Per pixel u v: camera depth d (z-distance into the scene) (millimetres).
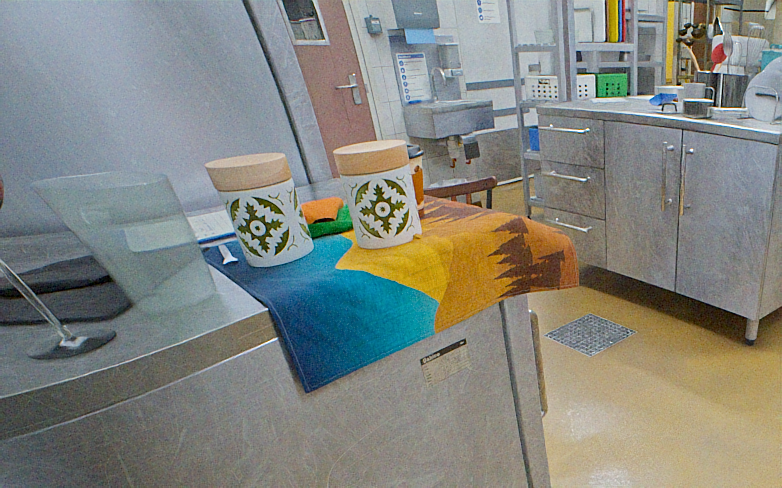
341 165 647
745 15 8701
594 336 2372
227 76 935
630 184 2197
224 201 631
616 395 2021
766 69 1884
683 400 2006
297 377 657
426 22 2781
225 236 822
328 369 668
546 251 861
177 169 942
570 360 2205
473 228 774
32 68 779
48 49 782
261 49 954
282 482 703
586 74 3126
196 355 544
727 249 2080
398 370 782
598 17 2879
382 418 797
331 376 676
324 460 745
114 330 549
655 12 4468
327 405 712
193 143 942
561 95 2919
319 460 738
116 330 549
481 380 924
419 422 858
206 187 989
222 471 625
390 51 2827
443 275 745
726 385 2090
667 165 2031
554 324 2446
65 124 821
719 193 1960
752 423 1912
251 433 637
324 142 2809
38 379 464
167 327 554
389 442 827
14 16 751
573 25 2601
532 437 1103
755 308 2148
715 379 2120
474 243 768
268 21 946
